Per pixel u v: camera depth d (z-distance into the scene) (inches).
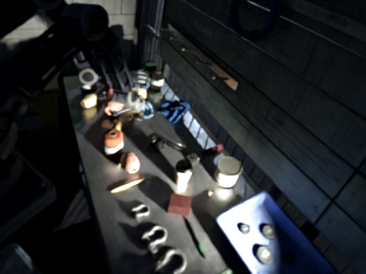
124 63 30.93
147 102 39.23
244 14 39.41
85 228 56.39
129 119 47.09
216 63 46.74
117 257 25.76
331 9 27.35
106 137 36.38
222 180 37.16
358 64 25.41
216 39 46.00
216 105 47.85
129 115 48.11
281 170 35.56
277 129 35.78
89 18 23.45
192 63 53.86
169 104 52.38
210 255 28.11
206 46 48.86
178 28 57.66
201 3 49.04
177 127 48.23
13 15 24.10
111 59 28.46
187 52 55.20
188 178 38.01
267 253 28.98
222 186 37.71
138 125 46.22
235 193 37.21
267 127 37.40
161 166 38.96
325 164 29.51
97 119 44.93
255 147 39.85
